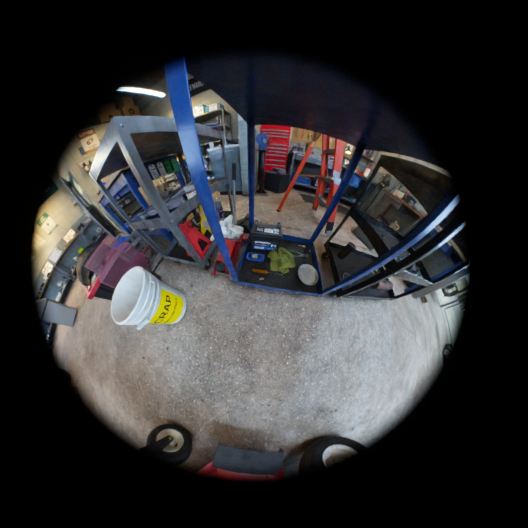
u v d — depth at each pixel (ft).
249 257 2.075
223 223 2.474
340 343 1.292
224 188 5.040
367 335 1.213
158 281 1.260
